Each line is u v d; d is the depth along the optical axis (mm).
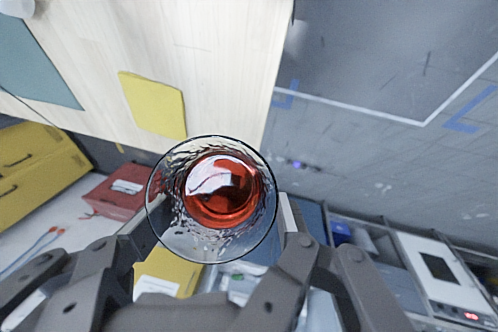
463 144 1070
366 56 849
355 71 904
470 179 1243
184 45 242
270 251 1218
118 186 1606
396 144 1159
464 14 690
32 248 1509
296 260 59
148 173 1787
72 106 369
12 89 368
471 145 1064
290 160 1458
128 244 76
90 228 1714
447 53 783
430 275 1336
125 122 377
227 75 260
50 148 1586
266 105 283
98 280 50
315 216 1568
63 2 233
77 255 70
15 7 220
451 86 869
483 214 1469
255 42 223
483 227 1589
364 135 1158
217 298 50
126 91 308
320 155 1356
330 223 1674
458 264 1455
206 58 249
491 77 814
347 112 1069
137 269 1311
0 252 1449
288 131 1253
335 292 63
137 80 287
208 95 291
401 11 718
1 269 1371
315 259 61
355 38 809
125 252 75
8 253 1454
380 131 1115
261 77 253
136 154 1839
